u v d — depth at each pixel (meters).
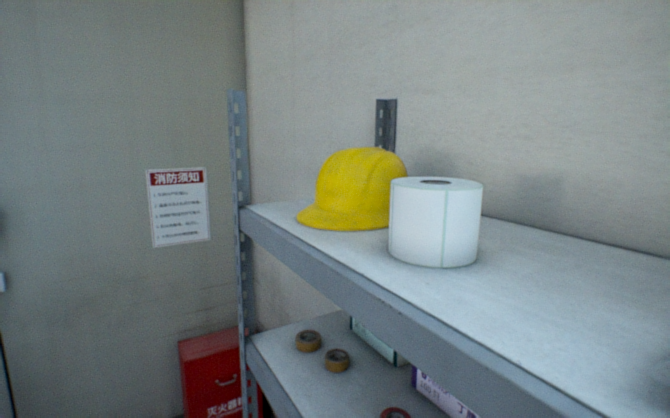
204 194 2.039
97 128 1.733
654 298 0.390
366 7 1.072
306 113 1.463
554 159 0.656
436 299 0.384
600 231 0.604
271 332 0.942
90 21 1.649
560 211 0.655
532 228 0.668
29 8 1.537
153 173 1.888
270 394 0.754
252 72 1.952
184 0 1.825
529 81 0.681
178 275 2.045
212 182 2.052
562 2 0.619
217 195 2.079
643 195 0.549
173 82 1.864
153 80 1.817
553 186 0.662
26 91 1.579
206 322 2.177
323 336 0.926
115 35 1.706
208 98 1.964
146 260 1.946
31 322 1.732
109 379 1.955
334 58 1.247
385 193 0.682
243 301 0.906
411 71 0.940
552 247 0.559
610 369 0.273
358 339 0.914
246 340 0.909
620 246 0.581
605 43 0.572
